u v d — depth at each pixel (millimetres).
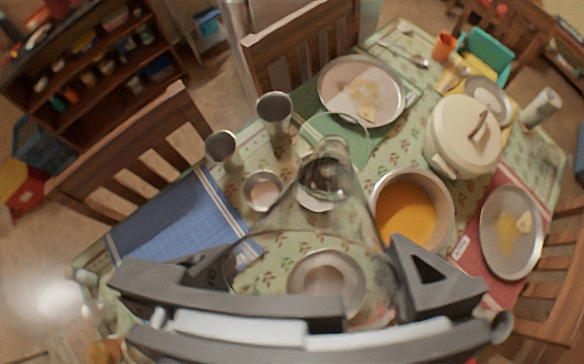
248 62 576
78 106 1276
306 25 606
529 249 363
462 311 63
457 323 62
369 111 611
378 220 434
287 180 551
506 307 308
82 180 427
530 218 397
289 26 569
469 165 401
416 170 424
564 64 1373
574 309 158
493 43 811
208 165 586
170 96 466
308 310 54
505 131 538
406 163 542
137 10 1193
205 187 548
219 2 874
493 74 863
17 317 784
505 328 239
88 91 1333
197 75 1772
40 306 880
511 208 429
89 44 1136
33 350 671
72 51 1092
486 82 631
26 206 1204
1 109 1030
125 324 381
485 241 406
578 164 963
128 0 1360
